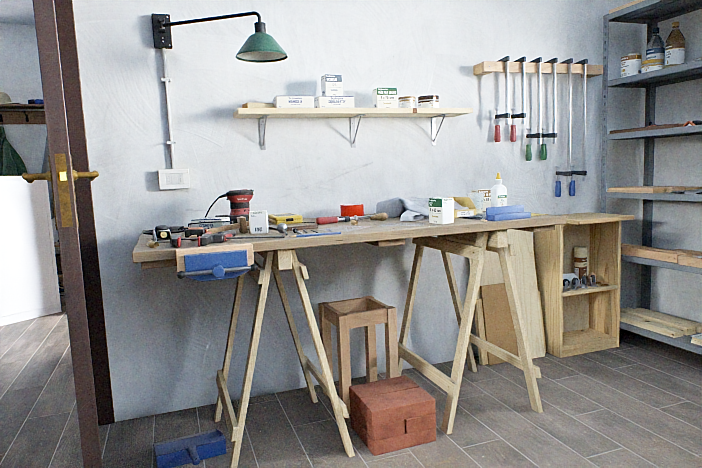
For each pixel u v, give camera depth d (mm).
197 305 2267
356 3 2374
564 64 2670
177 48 2141
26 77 4826
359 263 2498
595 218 2593
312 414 2186
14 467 1877
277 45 1930
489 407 2182
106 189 2101
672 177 2835
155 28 2078
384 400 1912
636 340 2913
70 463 1887
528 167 2772
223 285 2296
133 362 2203
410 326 2624
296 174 2356
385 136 2483
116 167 2103
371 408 1852
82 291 1253
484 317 2647
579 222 2528
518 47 2680
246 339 2354
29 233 3916
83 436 1280
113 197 2113
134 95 2103
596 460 1764
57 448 1998
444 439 1941
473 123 2636
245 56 2020
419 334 2647
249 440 1996
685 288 2814
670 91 2807
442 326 2686
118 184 2112
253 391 2384
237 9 2206
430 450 1870
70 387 2587
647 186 2790
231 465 1707
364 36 2399
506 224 1884
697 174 2701
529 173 2777
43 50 1175
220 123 2225
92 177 1293
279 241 1612
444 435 1970
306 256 2408
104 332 2136
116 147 2097
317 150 2378
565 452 1820
